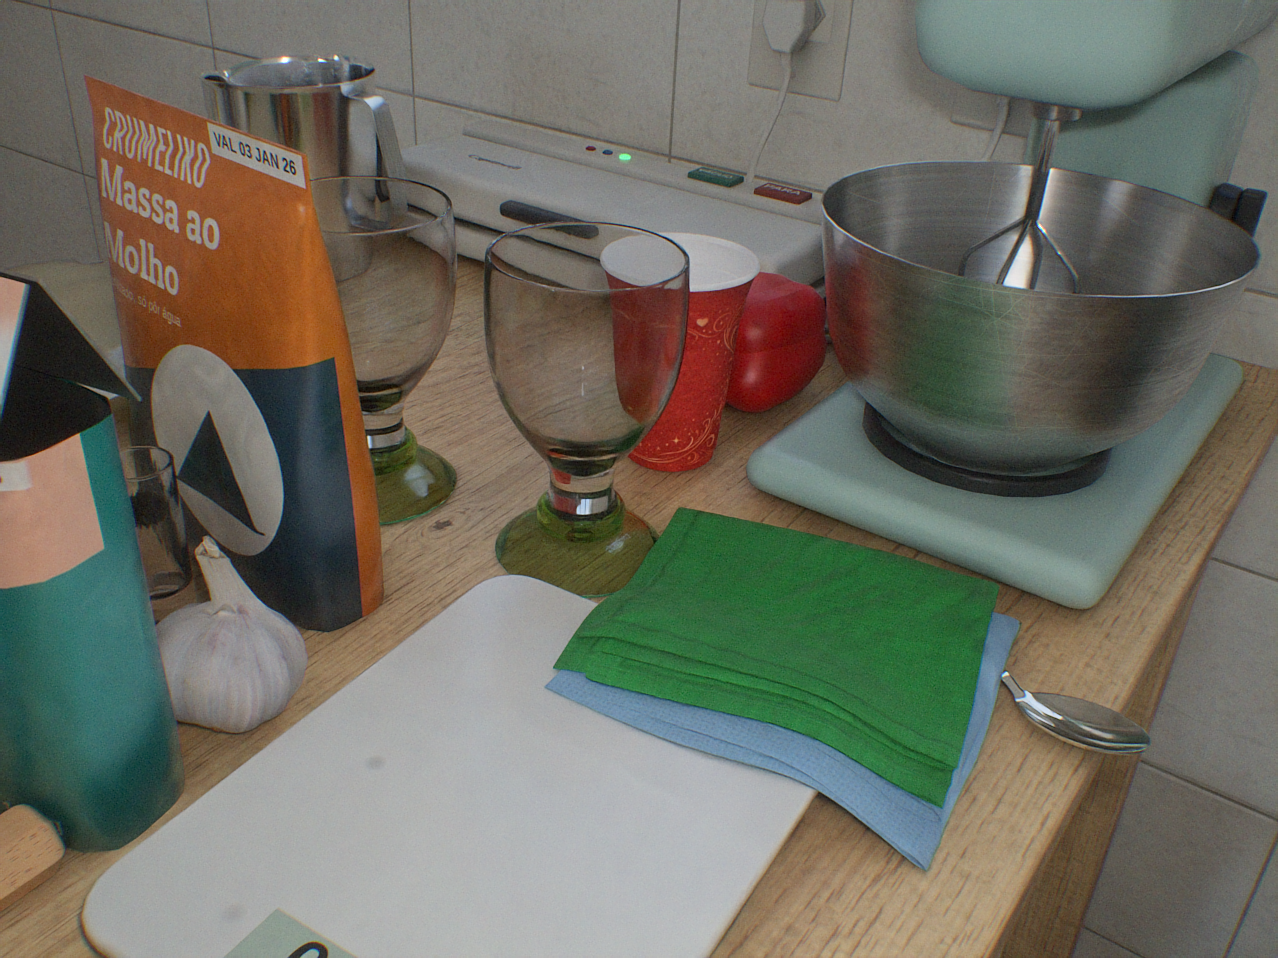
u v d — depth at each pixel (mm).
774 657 457
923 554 572
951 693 461
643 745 424
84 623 356
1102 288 636
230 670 420
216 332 462
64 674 358
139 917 352
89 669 363
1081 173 631
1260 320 795
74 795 380
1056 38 457
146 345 500
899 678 468
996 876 403
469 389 703
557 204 809
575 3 1010
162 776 405
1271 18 610
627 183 849
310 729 424
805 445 599
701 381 599
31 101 1553
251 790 397
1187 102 611
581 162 894
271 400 452
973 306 491
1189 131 616
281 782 401
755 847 386
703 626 473
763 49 923
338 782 402
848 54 888
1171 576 565
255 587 505
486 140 940
